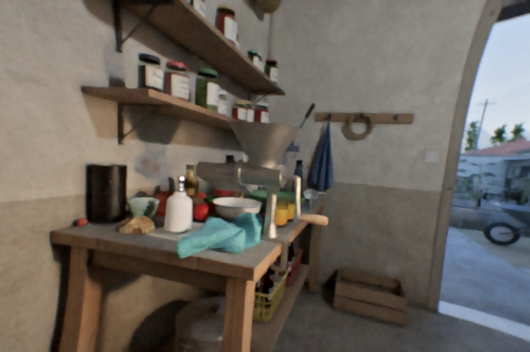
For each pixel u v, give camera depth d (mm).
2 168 768
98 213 935
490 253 3864
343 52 2227
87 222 971
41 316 899
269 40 2394
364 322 1934
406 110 2127
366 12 2159
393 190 2198
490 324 2135
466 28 1997
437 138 2083
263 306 1474
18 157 788
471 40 1992
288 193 1509
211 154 1682
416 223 2170
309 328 1812
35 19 820
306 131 2362
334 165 2315
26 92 796
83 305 897
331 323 1886
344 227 2333
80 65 906
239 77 1757
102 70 970
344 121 2250
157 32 1186
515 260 3705
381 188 2223
